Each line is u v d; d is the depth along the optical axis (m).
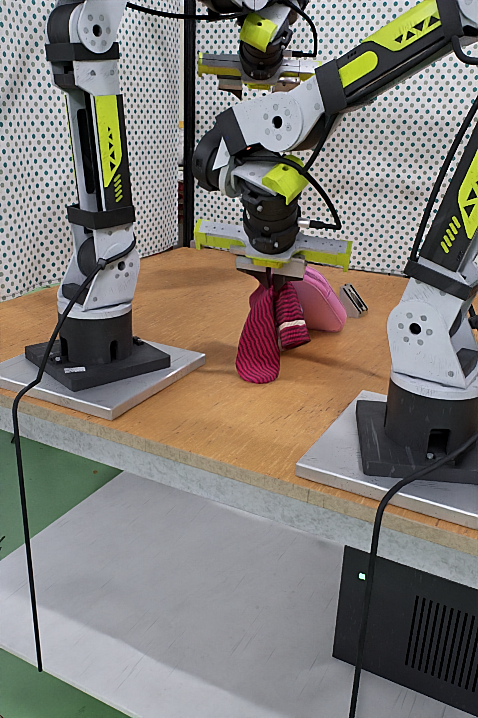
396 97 1.338
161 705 0.986
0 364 0.857
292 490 0.646
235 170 0.688
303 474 0.649
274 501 0.673
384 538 0.625
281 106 0.632
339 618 1.050
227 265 1.484
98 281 0.802
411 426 0.643
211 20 0.883
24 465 2.049
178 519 1.423
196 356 0.908
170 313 1.138
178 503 1.479
